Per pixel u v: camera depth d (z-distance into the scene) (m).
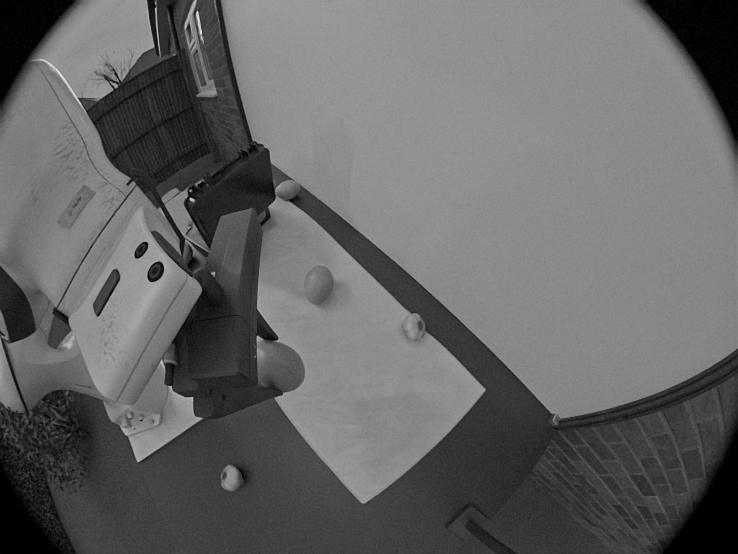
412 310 0.458
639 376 0.131
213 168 2.526
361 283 0.493
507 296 0.304
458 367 0.391
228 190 0.374
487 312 0.361
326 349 0.418
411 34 0.158
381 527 0.241
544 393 0.318
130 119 1.327
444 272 0.402
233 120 1.179
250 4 0.234
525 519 0.608
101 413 0.850
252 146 0.384
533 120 0.141
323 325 0.444
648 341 0.115
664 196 0.061
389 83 0.237
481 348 0.408
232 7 0.267
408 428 0.338
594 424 0.203
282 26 0.258
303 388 0.379
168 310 0.063
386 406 0.361
